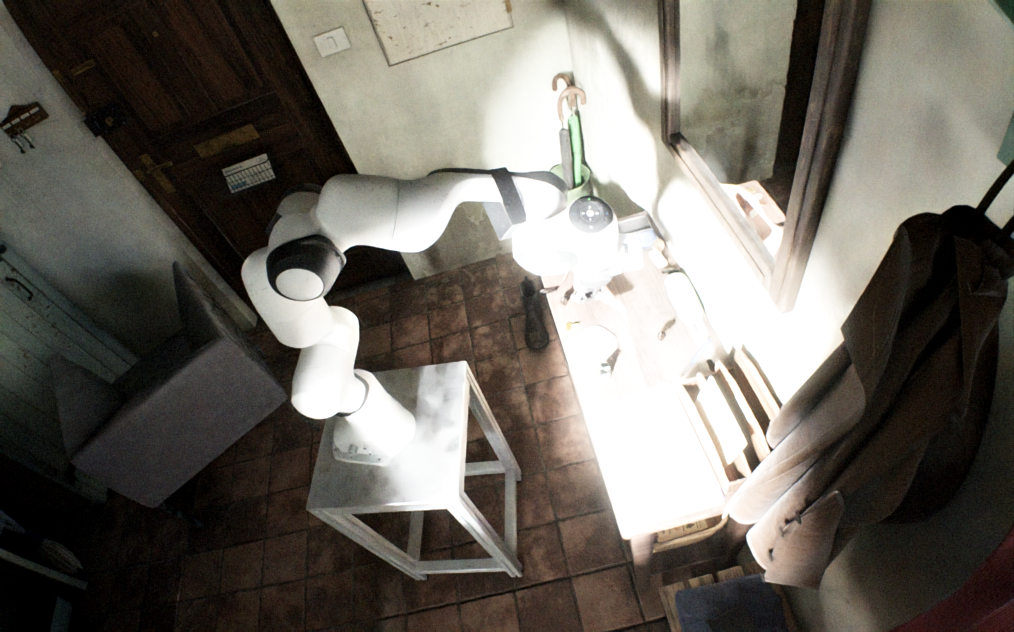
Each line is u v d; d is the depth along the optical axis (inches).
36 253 89.97
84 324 101.97
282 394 83.72
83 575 86.93
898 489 21.04
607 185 83.20
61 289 97.41
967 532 21.30
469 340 98.72
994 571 16.17
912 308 17.20
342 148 90.06
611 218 32.81
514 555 68.06
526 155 93.53
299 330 36.70
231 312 110.51
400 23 72.74
